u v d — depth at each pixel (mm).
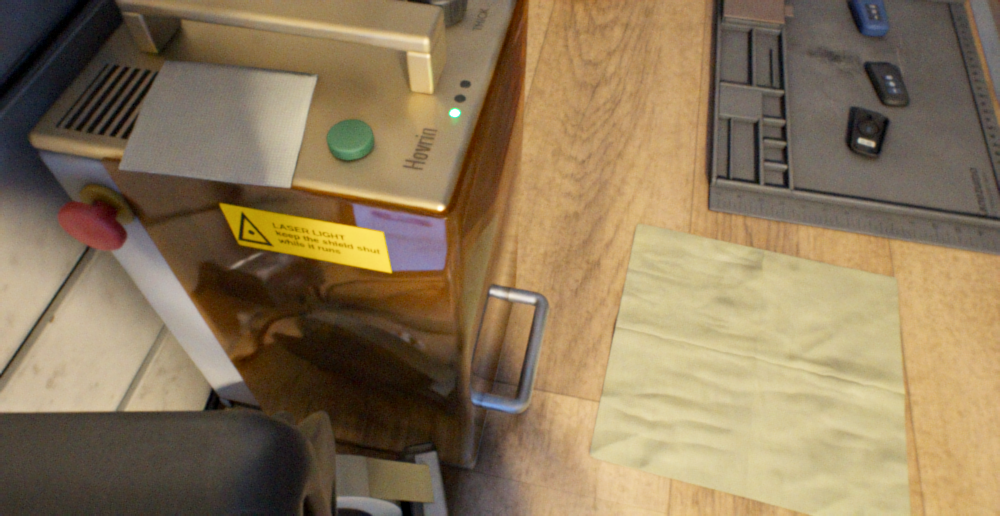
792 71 784
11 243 336
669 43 816
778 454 533
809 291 618
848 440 539
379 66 335
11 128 324
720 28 816
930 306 610
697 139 727
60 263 370
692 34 826
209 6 312
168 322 437
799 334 593
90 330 402
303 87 326
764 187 675
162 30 339
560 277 628
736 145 718
